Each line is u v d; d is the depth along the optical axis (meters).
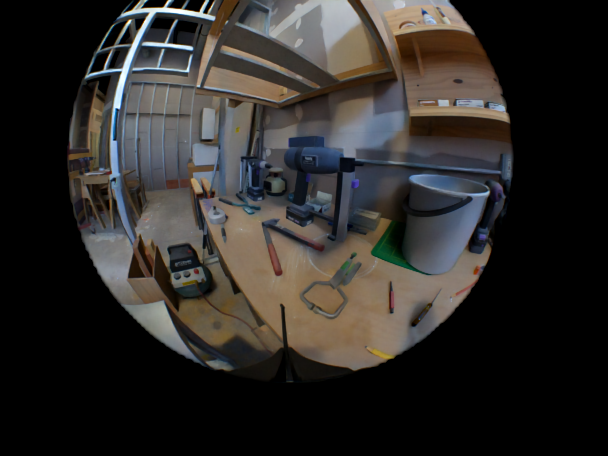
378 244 0.382
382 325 0.113
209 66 0.487
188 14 0.661
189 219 1.810
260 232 0.501
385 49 0.312
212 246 1.312
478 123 0.190
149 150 2.593
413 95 0.430
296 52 0.454
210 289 0.733
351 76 0.627
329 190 0.819
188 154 3.446
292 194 0.834
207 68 0.499
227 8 0.468
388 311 0.142
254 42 0.380
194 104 3.319
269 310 0.188
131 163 2.286
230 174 1.702
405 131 0.491
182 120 3.224
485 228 0.129
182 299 0.550
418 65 0.359
